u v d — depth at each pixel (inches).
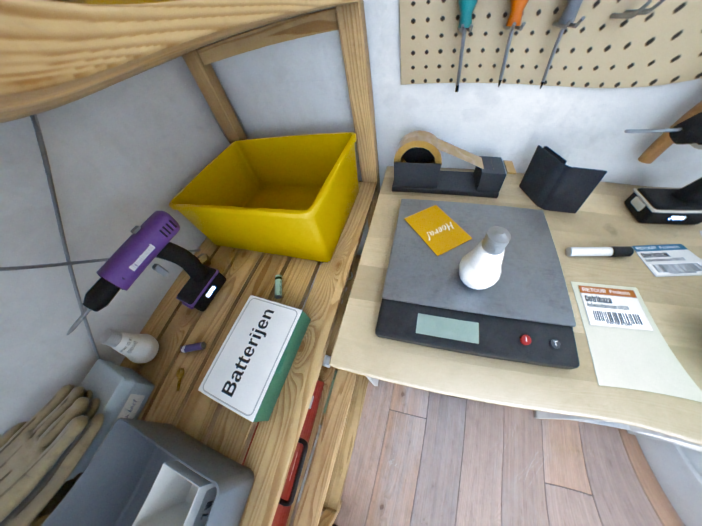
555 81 12.71
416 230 15.41
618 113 12.99
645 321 10.10
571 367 9.32
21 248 10.01
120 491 9.27
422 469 32.28
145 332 16.56
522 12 10.05
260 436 11.24
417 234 15.35
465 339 11.00
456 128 18.12
